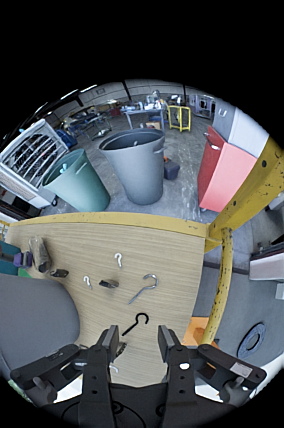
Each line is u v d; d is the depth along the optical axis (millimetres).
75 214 363
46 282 266
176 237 276
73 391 955
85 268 313
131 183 887
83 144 2259
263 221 886
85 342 276
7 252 333
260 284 810
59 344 184
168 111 949
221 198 728
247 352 614
